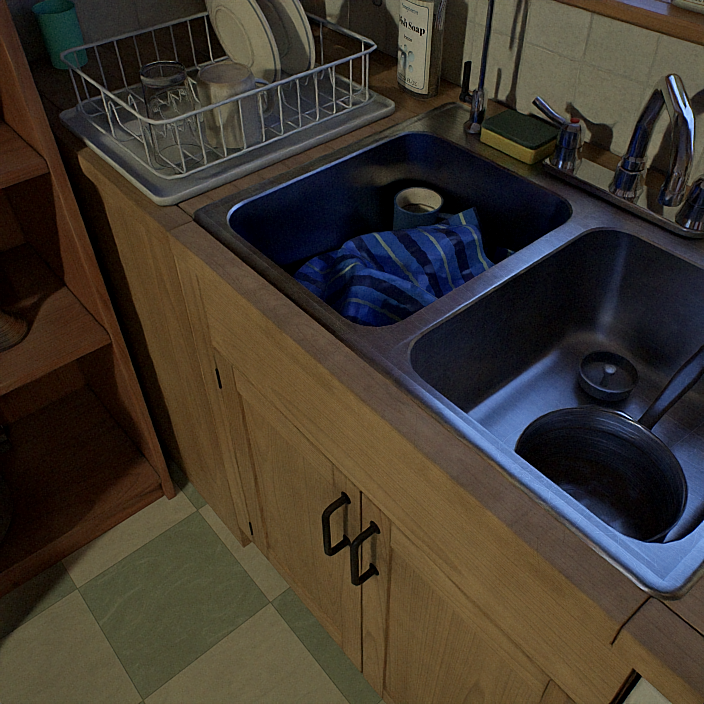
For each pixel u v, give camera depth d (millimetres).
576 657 649
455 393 897
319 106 1120
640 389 954
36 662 1426
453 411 693
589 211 943
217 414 1233
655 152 1010
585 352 1005
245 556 1586
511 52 1122
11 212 1458
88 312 1345
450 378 869
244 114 999
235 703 1363
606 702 645
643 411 927
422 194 1160
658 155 1009
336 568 1133
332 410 823
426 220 1112
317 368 755
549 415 805
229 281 850
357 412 728
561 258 904
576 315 1006
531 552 589
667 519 764
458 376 880
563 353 1004
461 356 859
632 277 937
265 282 848
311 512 1097
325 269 1093
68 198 1101
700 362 847
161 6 1435
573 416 815
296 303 816
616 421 805
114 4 1374
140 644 1448
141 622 1481
